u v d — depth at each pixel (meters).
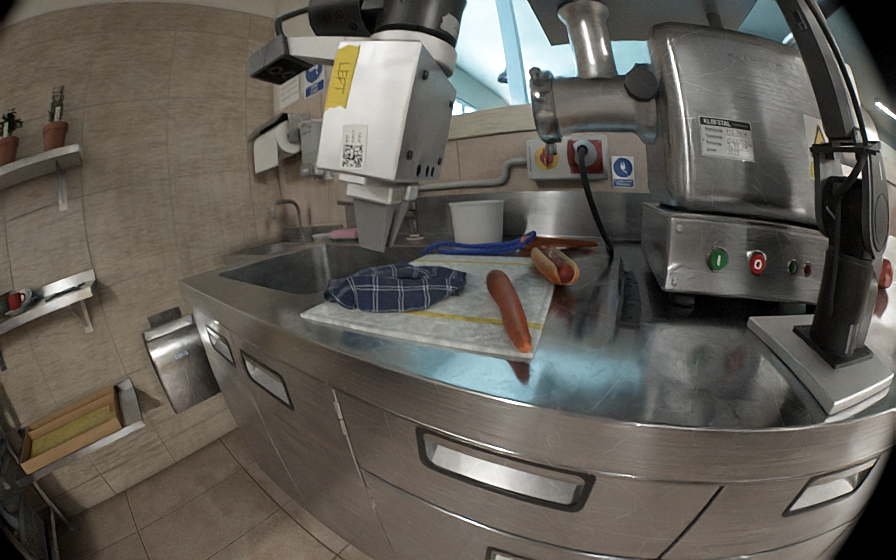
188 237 1.038
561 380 0.189
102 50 0.460
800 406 0.076
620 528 0.170
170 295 0.980
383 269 0.448
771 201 0.171
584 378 0.186
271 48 0.177
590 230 0.710
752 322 0.178
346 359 0.258
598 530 0.183
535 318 0.282
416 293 0.334
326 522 0.618
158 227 0.912
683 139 0.221
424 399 0.218
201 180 1.055
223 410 1.183
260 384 0.482
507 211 0.821
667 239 0.254
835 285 0.078
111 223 0.725
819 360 0.085
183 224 1.011
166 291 0.963
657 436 0.127
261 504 0.816
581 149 0.502
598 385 0.175
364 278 0.329
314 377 0.304
